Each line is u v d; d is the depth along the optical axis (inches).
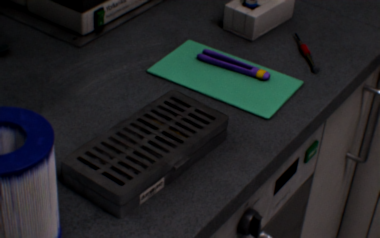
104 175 33.20
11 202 25.88
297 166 41.76
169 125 34.54
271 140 36.33
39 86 38.85
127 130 35.26
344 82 41.41
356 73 42.34
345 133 48.29
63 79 39.58
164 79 40.29
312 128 38.66
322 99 39.77
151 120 34.76
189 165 34.00
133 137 33.55
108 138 33.42
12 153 25.63
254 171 34.22
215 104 38.62
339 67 42.76
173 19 46.23
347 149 50.55
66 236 29.83
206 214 31.55
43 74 39.86
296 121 37.85
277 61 42.80
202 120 36.79
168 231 30.52
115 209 30.75
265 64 42.42
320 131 43.02
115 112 37.36
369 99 50.29
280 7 45.57
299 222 47.30
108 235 30.06
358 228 57.72
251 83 40.32
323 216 52.45
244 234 37.12
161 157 34.52
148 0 47.66
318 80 41.38
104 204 31.12
